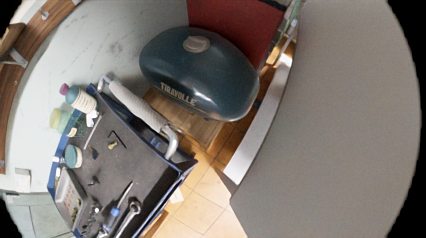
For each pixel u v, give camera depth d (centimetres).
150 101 62.6
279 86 98.8
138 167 27.4
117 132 30.1
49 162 21.9
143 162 27.9
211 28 54.6
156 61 37.8
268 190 14.9
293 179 11.5
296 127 17.7
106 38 28.9
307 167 10.3
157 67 37.8
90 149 28.0
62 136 26.3
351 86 7.1
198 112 44.0
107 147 28.8
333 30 11.9
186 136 109.1
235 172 78.4
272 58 138.4
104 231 18.8
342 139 6.9
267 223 10.0
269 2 27.4
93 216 19.5
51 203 19.7
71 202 21.1
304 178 9.8
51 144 22.8
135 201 24.0
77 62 23.8
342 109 8.1
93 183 22.9
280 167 15.9
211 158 103.3
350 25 6.2
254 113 115.2
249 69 43.0
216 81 37.3
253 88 43.8
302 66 26.4
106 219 19.5
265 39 43.2
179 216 87.0
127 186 25.7
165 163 27.9
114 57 37.0
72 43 18.4
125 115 61.8
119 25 29.8
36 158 14.9
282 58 110.2
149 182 26.4
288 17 31.6
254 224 11.7
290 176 12.4
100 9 19.3
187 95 38.6
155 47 39.5
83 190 23.9
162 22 45.4
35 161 14.2
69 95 20.6
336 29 10.7
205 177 98.4
